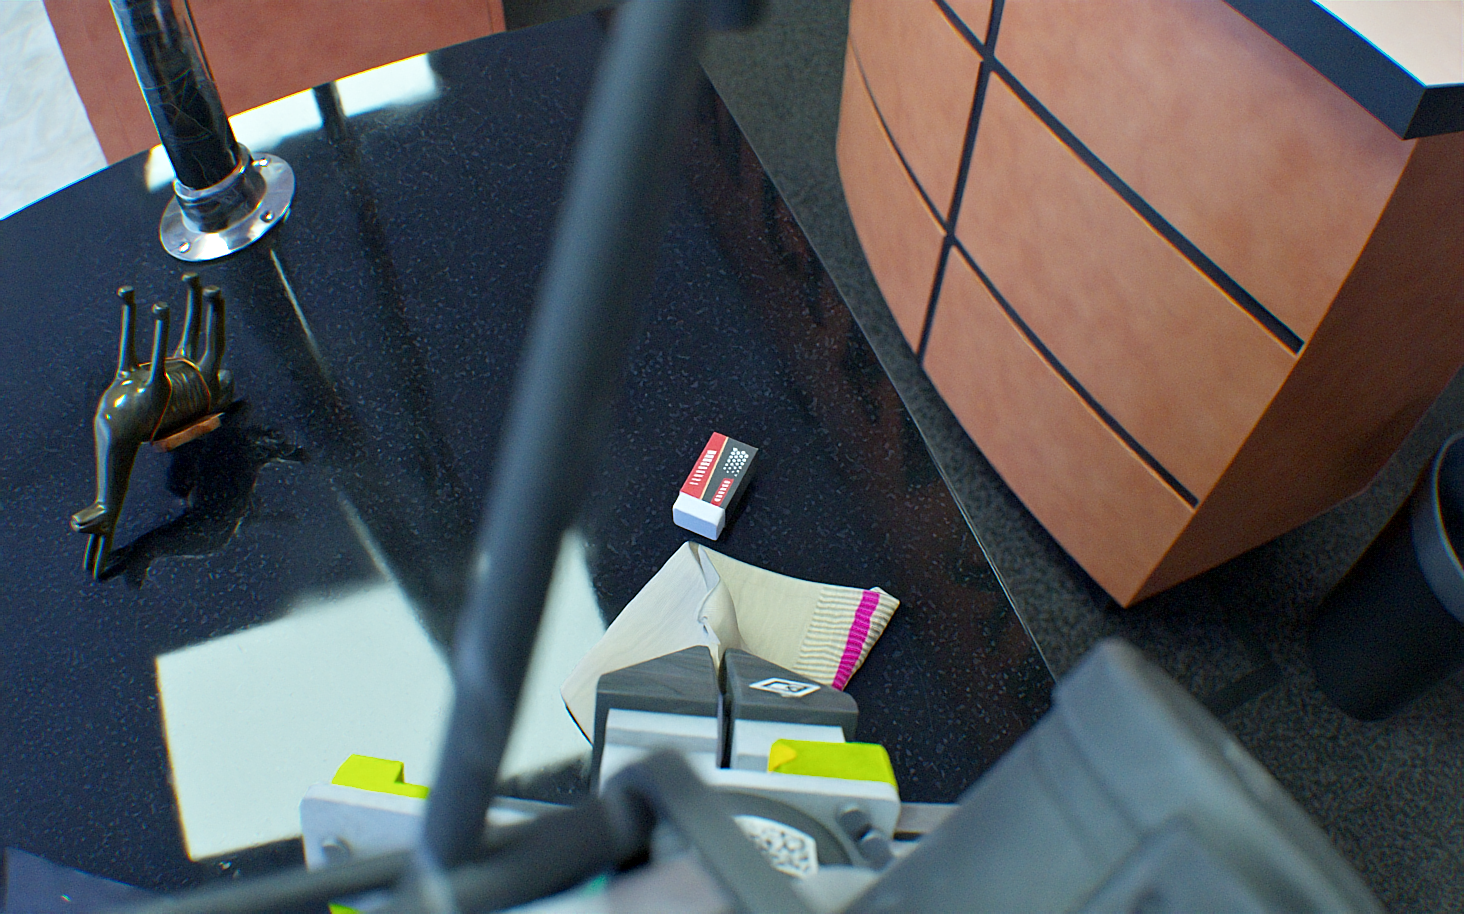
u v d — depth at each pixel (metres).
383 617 0.385
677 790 0.081
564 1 2.151
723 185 0.510
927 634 0.382
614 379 0.067
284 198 0.507
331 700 0.366
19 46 2.302
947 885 0.094
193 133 0.444
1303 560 1.405
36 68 2.207
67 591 0.386
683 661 0.253
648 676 0.231
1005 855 0.090
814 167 1.837
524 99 0.550
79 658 0.369
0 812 0.327
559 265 0.064
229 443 0.428
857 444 0.427
